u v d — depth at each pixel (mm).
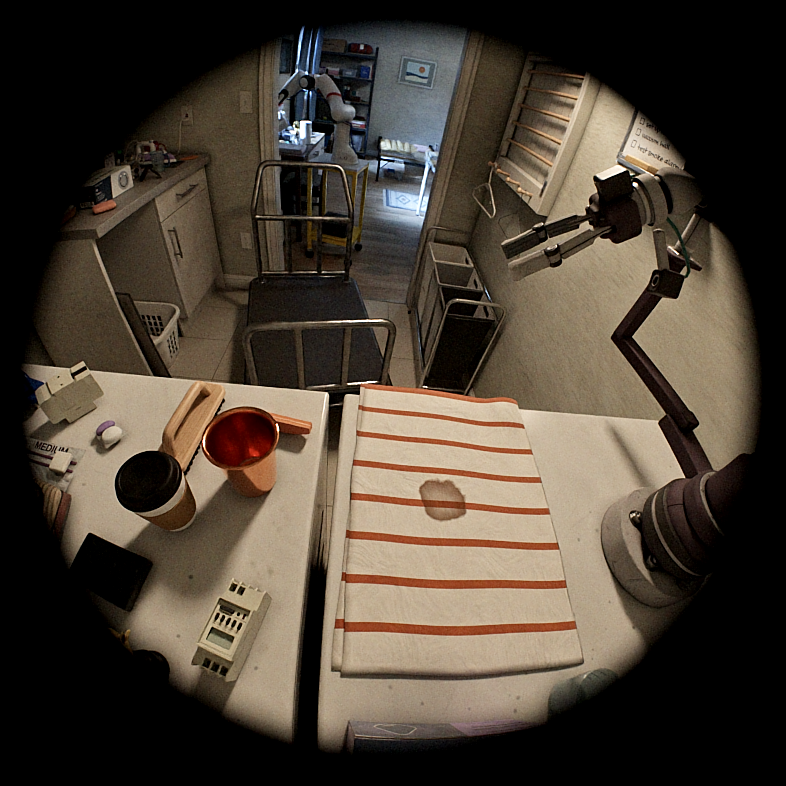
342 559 371
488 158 1747
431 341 1809
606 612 365
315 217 1726
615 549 399
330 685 285
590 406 926
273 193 1858
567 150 1027
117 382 480
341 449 471
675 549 330
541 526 434
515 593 369
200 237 1820
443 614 344
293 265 2672
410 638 323
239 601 283
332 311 1837
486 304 1435
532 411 585
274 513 394
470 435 522
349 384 1394
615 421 603
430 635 327
